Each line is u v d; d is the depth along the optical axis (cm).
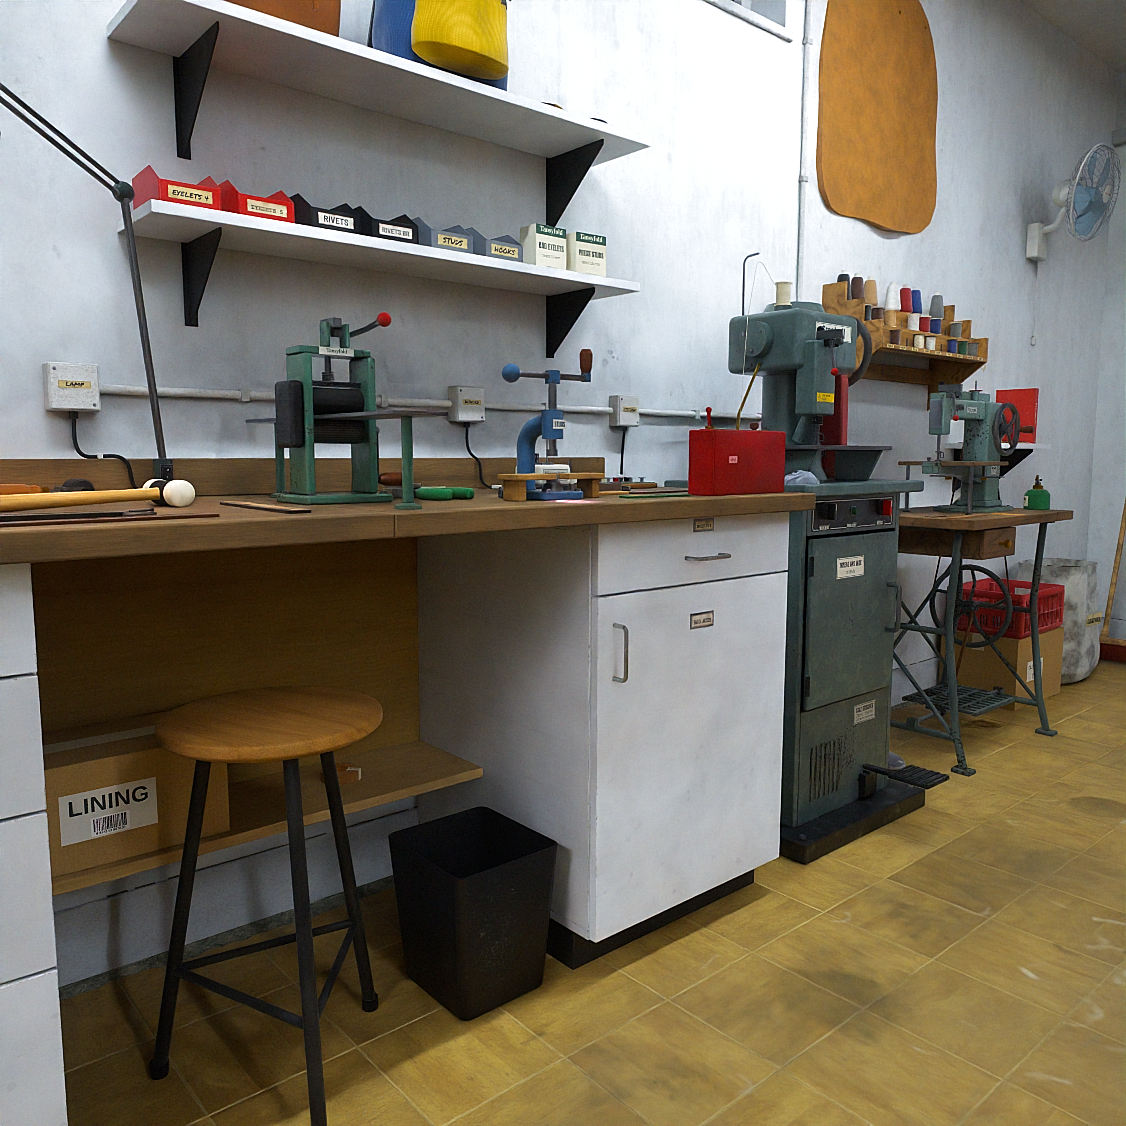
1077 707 349.4
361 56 162.9
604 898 165.9
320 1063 126.0
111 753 144.3
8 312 150.3
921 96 322.9
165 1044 141.1
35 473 151.6
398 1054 147.4
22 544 95.8
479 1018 156.8
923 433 345.5
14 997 104.2
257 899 186.6
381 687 198.3
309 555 184.7
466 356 209.2
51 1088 107.6
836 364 237.9
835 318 235.9
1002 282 376.1
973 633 354.0
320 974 169.9
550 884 163.0
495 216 211.0
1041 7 370.1
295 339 182.5
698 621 175.7
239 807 166.6
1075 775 275.6
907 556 345.9
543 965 165.4
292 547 182.2
